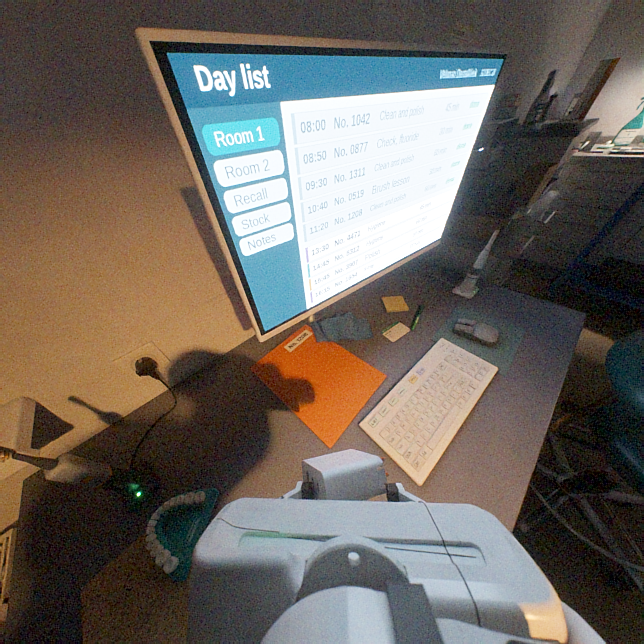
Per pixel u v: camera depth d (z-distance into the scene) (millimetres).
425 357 580
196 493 379
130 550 363
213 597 105
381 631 63
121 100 304
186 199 411
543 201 1058
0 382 362
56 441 466
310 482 212
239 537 134
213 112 176
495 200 1124
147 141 340
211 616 103
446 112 325
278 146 217
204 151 186
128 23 278
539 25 971
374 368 575
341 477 196
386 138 288
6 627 318
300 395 537
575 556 792
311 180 257
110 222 357
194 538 359
